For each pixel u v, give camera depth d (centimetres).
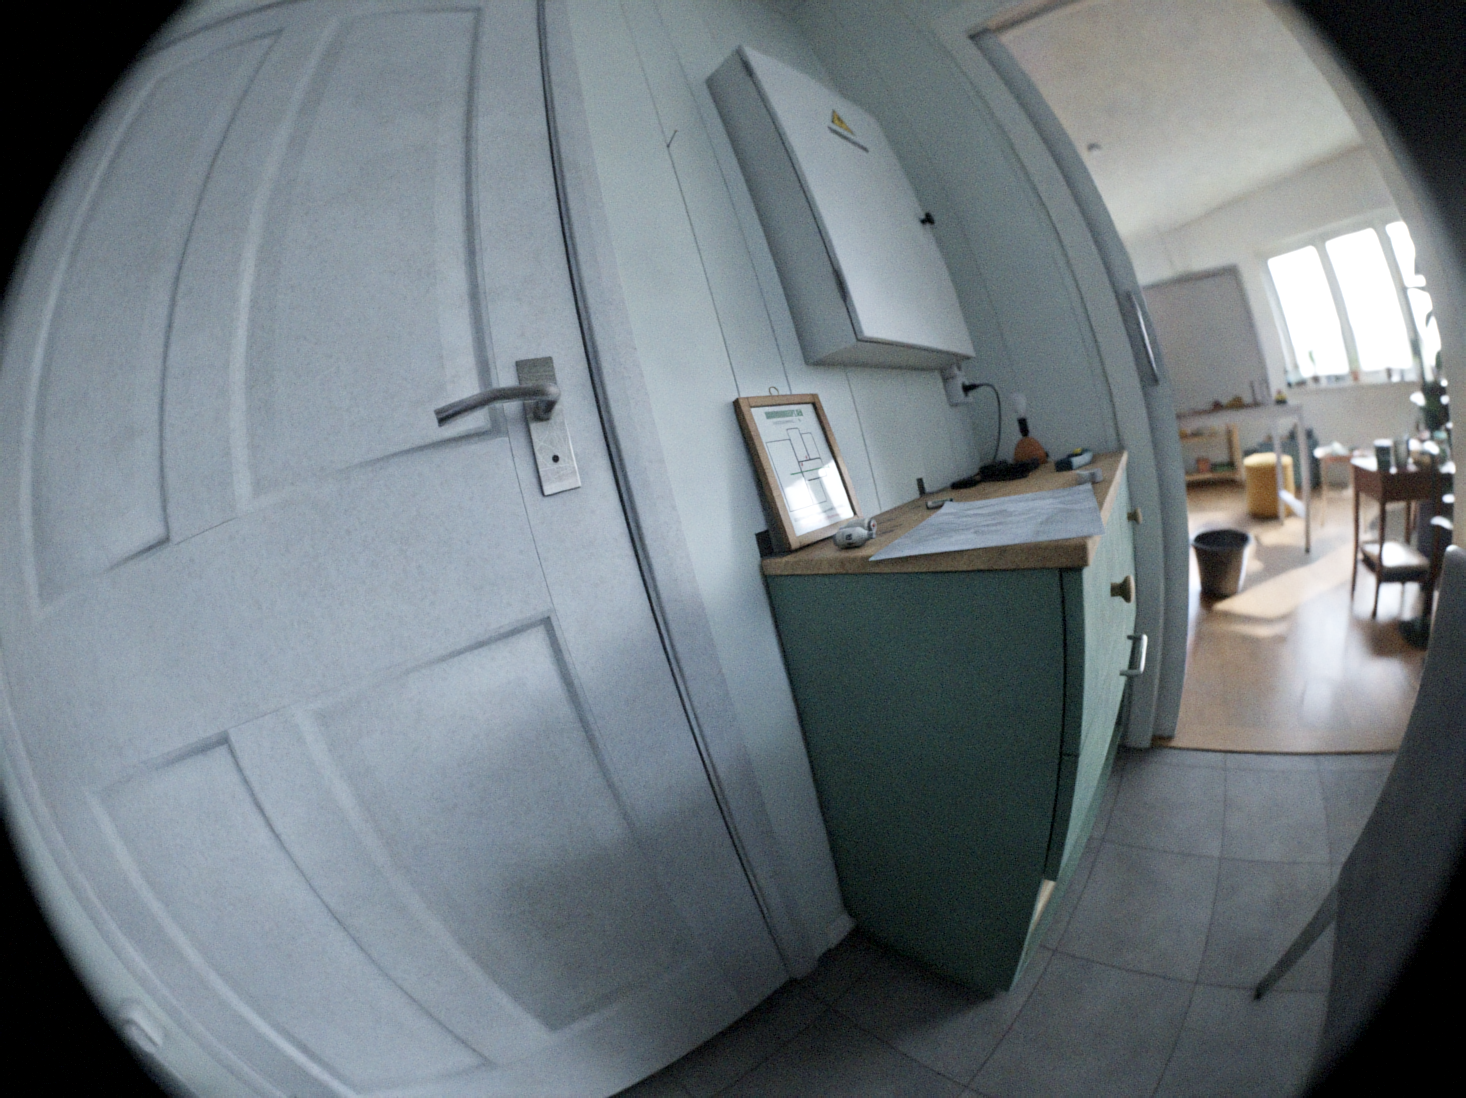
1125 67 64.4
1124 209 205.1
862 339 57.2
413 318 33.2
